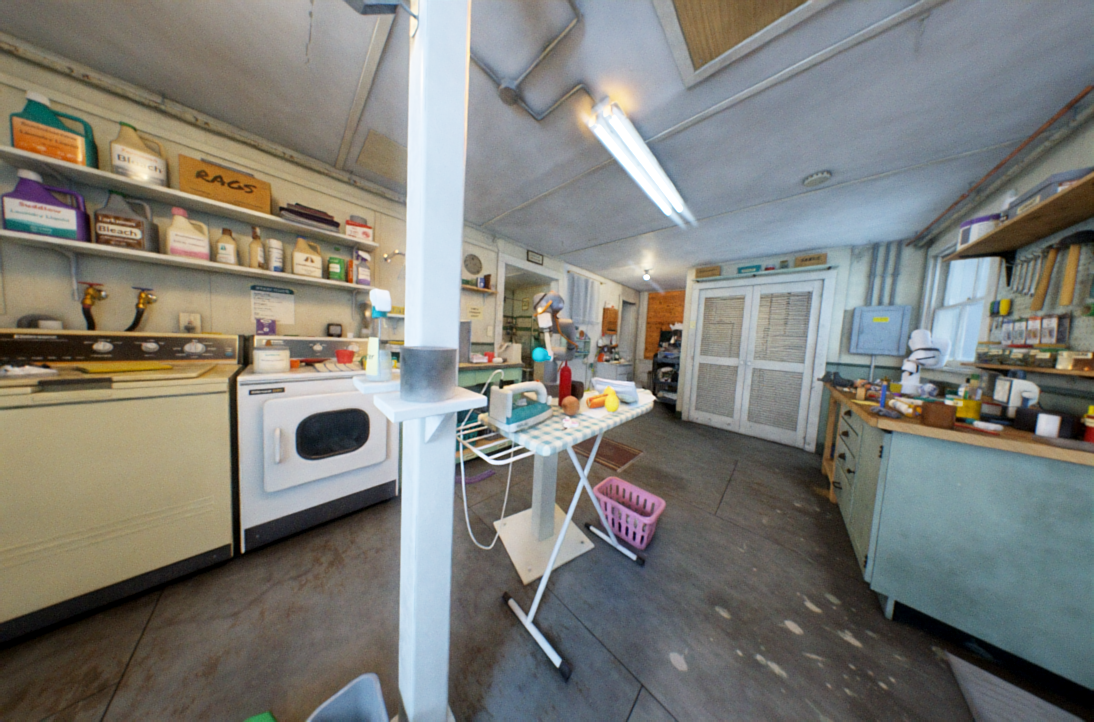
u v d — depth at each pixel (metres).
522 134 1.482
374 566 1.238
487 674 0.868
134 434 0.995
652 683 0.869
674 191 1.880
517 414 0.783
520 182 1.948
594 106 1.276
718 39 0.968
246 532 1.242
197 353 1.409
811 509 1.877
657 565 1.332
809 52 0.997
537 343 5.008
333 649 0.912
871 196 1.880
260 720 0.571
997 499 0.949
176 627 0.951
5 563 0.844
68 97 1.197
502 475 2.102
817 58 1.010
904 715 0.825
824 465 2.422
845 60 1.018
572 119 1.362
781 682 0.890
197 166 1.348
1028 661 0.994
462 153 0.589
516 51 1.051
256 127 1.542
